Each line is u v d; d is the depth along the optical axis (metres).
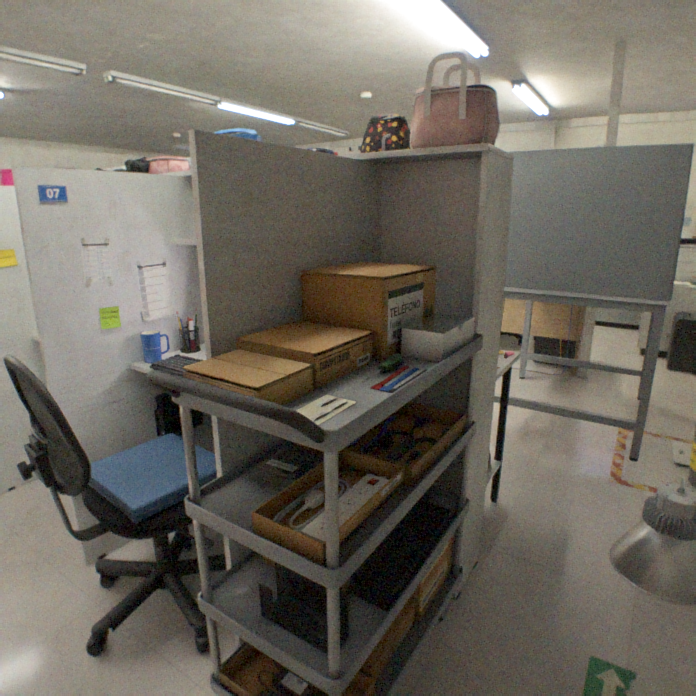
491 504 2.126
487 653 1.371
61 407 1.562
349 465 1.123
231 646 1.400
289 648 0.933
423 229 1.463
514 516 2.035
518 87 4.227
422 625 1.292
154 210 1.753
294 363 0.907
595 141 5.627
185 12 2.742
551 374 3.893
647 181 2.151
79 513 1.666
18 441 2.211
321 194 1.252
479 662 1.342
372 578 1.122
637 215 2.207
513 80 4.161
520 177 2.466
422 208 1.449
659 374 3.893
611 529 1.929
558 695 1.231
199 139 0.902
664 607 1.512
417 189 1.444
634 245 2.243
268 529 0.862
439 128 1.247
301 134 6.988
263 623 0.994
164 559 1.525
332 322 1.158
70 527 1.263
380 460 1.071
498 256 1.387
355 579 1.072
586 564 1.731
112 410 1.727
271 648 0.918
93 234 1.570
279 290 1.168
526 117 5.703
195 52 3.440
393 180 1.480
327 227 1.296
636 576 1.617
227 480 1.074
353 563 0.808
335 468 0.732
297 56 3.581
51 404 1.043
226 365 0.896
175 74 3.962
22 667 1.297
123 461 1.484
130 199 1.664
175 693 1.244
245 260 1.055
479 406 1.446
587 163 2.275
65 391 1.567
